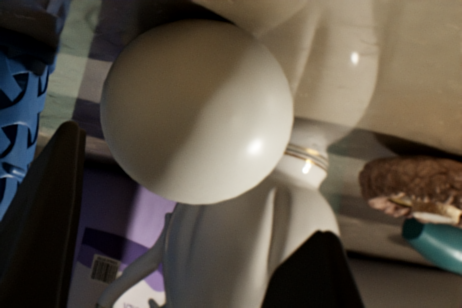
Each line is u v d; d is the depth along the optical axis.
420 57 0.310
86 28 0.370
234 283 0.445
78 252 0.625
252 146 0.299
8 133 0.484
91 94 0.466
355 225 0.608
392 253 0.669
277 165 0.468
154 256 0.499
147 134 0.302
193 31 0.309
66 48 0.403
